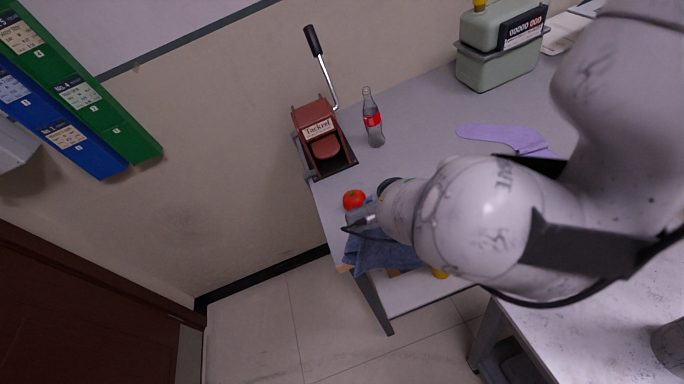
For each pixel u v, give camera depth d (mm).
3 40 655
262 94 918
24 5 634
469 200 128
